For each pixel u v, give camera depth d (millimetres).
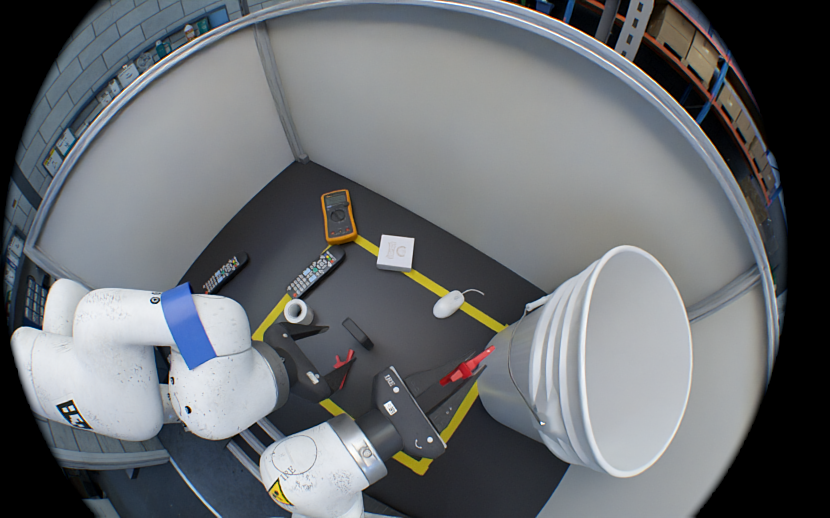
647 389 203
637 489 115
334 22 303
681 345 163
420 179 558
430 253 625
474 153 408
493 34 212
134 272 400
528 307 375
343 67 396
